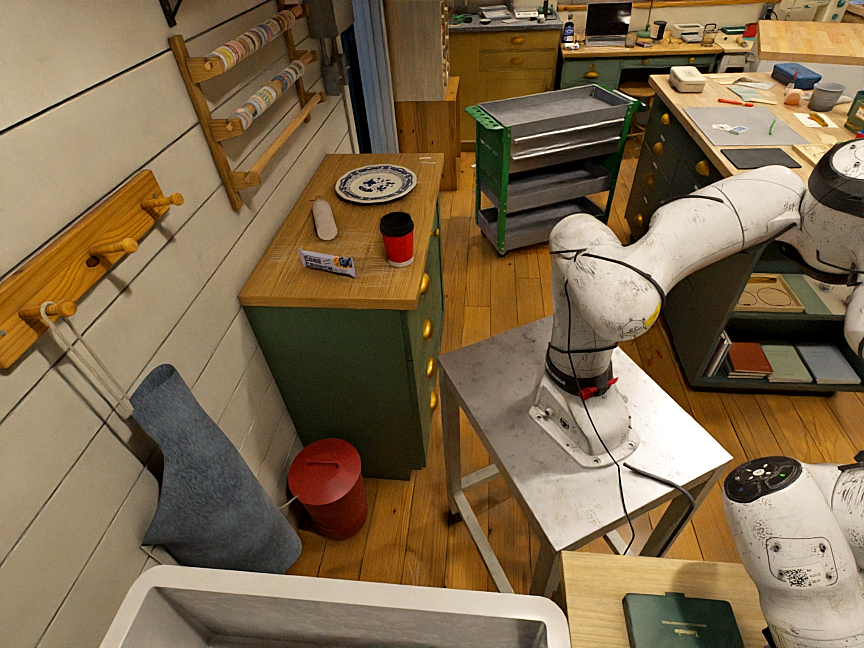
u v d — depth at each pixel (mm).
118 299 784
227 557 974
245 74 1174
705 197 670
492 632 650
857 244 583
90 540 740
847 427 1787
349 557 1522
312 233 1356
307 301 1150
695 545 1498
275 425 1395
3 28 588
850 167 550
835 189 560
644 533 1533
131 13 797
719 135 1724
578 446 872
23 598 632
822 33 2543
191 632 743
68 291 669
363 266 1223
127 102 793
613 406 848
